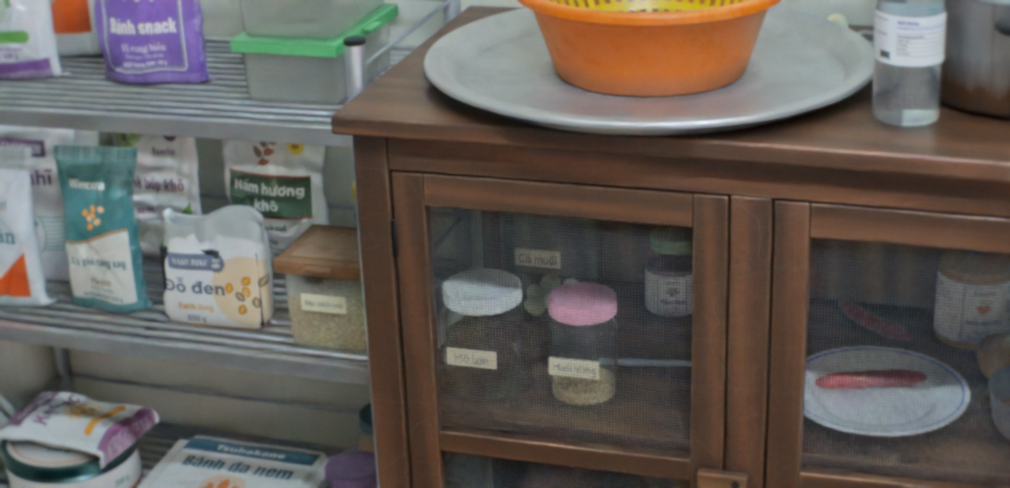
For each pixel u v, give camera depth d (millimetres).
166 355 1970
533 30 1900
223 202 2300
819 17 1847
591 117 1539
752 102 1633
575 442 1757
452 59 1771
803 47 1810
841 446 1704
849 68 1708
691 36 1610
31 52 1982
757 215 1582
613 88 1658
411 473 1827
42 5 1972
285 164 2090
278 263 1901
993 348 1796
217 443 2302
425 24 2106
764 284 1607
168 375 2447
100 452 2156
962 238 1529
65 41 2079
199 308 1996
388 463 1819
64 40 2078
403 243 1710
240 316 1986
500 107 1577
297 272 1897
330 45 1808
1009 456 1615
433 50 1769
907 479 1656
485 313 1781
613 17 1586
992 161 1471
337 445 2403
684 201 1600
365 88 1736
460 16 1994
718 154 1547
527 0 1655
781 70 1731
